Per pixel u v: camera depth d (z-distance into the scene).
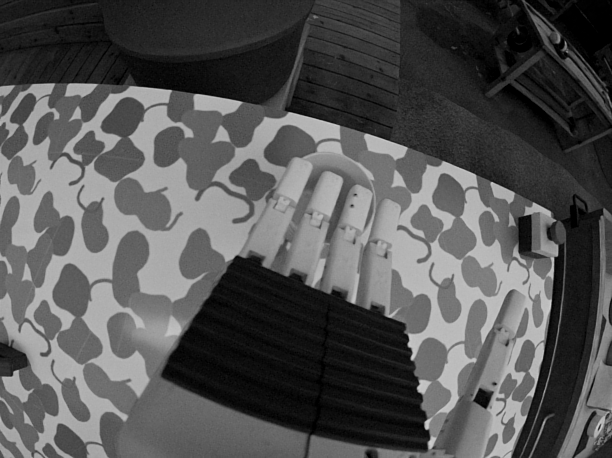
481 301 0.379
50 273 0.276
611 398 0.586
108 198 0.309
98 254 0.296
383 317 0.104
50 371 0.250
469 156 1.421
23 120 0.292
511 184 1.464
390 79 1.412
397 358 0.085
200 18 0.406
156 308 0.300
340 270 0.133
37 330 0.257
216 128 0.349
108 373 0.272
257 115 0.362
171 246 0.316
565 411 0.376
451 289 0.372
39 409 0.230
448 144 1.402
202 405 0.052
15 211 0.273
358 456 0.052
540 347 0.394
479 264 0.388
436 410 0.338
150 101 0.339
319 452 0.051
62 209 0.293
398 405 0.067
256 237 0.129
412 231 0.374
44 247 0.279
